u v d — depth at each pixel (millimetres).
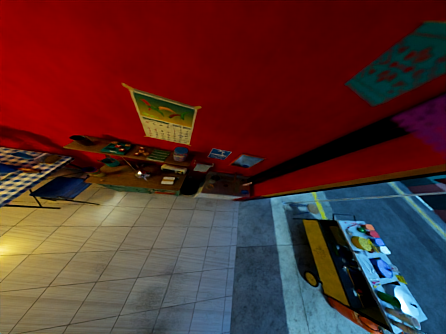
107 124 785
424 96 522
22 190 1006
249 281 1611
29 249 1196
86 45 405
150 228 1624
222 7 318
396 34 351
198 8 321
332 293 1568
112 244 1409
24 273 1104
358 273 1684
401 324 1129
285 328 1437
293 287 1734
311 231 2098
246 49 398
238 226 2037
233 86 515
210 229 1863
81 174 1762
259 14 327
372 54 396
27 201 1404
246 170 1507
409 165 578
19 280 1074
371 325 1396
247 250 1845
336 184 876
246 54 410
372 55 399
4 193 953
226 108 625
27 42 404
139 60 440
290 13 323
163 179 1327
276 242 2077
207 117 690
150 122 748
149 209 1763
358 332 1648
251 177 1739
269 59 421
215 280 1505
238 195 1580
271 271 1771
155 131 832
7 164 1073
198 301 1346
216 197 1959
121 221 1570
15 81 535
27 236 1243
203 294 1393
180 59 431
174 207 1894
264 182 1603
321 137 820
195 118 702
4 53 436
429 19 323
